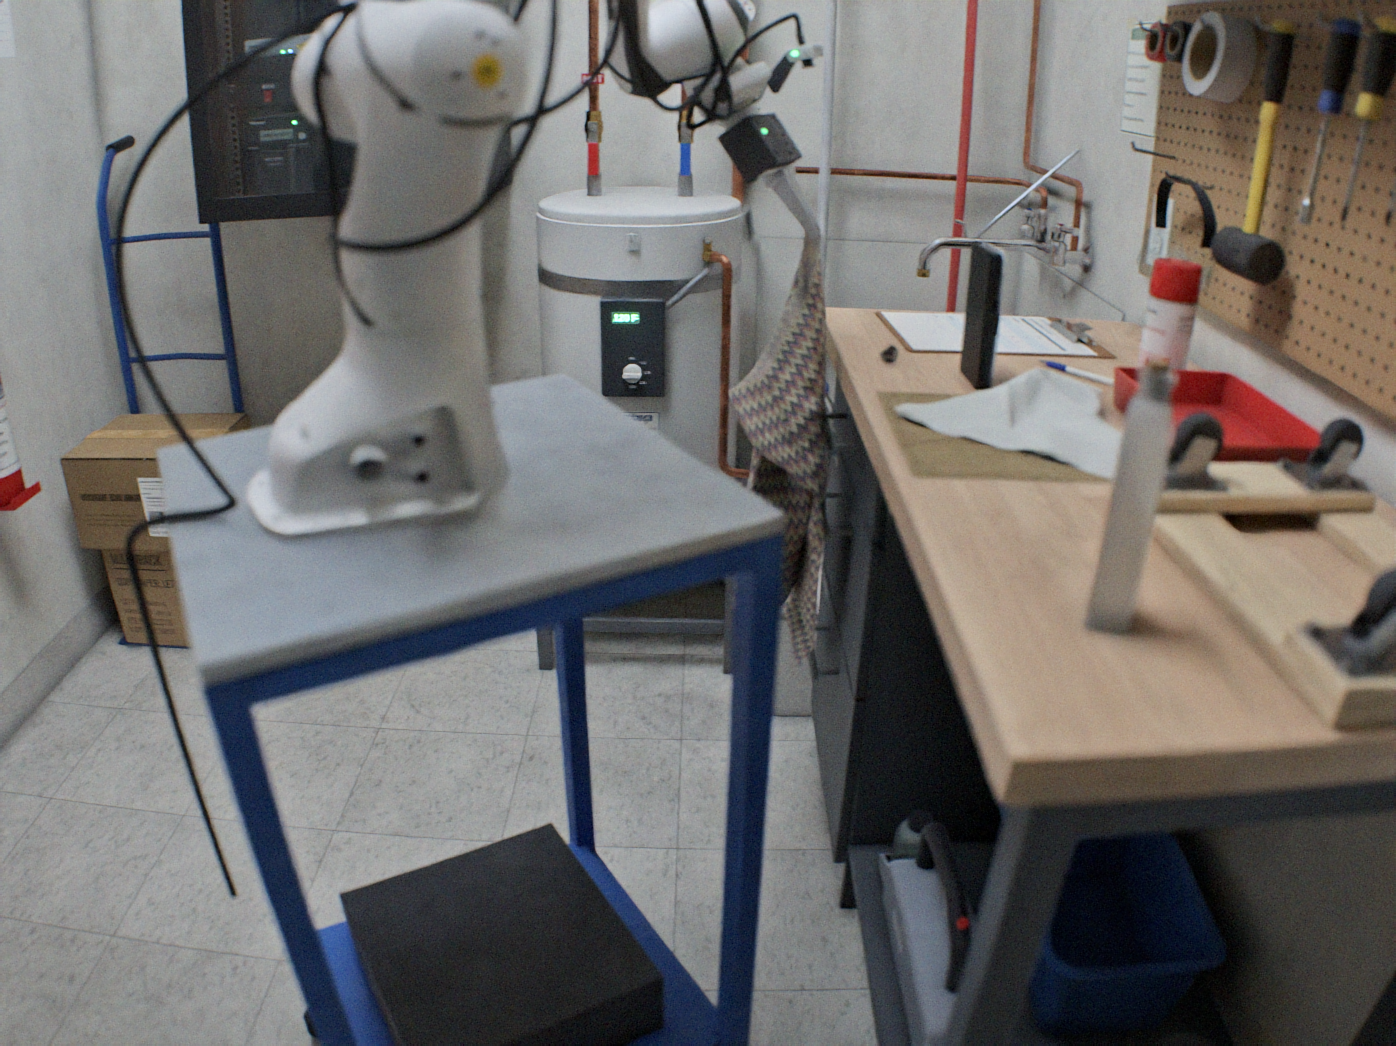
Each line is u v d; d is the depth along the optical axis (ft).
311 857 5.206
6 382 5.897
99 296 7.003
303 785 5.761
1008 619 2.322
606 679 6.928
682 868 5.275
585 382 6.221
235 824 5.395
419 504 2.491
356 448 2.399
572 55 6.620
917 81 6.669
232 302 7.376
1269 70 3.269
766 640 2.684
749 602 2.620
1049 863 2.064
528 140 2.180
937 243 6.155
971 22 6.234
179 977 4.331
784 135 4.164
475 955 3.438
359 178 2.190
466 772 5.964
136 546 6.576
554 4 2.182
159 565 6.763
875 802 4.677
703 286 6.026
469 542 2.372
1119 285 5.413
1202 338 4.426
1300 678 1.992
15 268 5.897
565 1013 3.217
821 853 5.387
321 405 2.416
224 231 7.132
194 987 4.288
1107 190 5.519
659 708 6.629
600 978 3.368
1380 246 2.918
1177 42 4.114
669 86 3.796
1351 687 1.829
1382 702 1.851
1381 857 2.909
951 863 3.809
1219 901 4.010
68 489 6.383
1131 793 1.896
